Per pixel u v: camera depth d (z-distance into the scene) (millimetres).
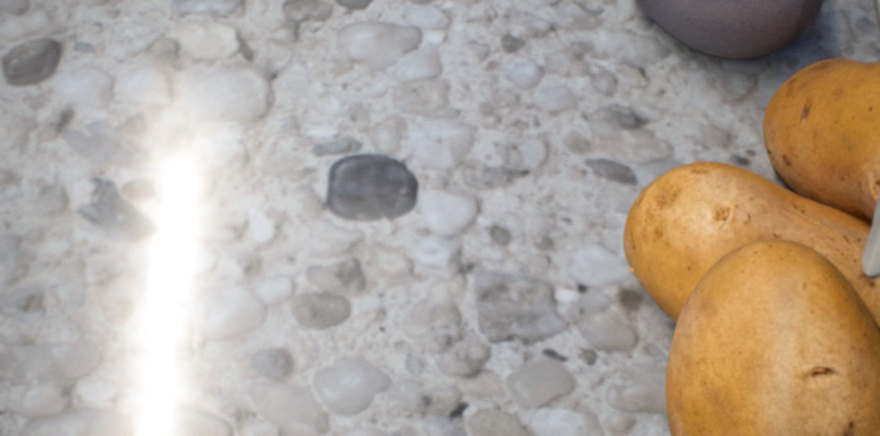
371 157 499
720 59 524
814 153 441
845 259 421
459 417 453
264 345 463
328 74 516
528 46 525
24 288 471
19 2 529
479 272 478
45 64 515
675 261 431
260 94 511
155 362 459
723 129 509
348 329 467
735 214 425
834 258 421
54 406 451
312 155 499
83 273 474
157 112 506
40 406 451
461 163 499
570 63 521
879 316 417
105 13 527
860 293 417
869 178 415
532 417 453
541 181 496
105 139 500
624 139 506
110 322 466
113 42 521
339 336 465
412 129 506
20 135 500
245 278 475
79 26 524
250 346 463
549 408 455
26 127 502
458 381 459
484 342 466
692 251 427
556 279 478
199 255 479
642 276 447
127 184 492
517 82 517
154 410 451
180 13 528
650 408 456
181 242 481
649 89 517
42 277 473
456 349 464
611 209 491
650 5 504
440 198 492
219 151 499
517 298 474
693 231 428
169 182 492
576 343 466
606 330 469
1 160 495
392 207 490
